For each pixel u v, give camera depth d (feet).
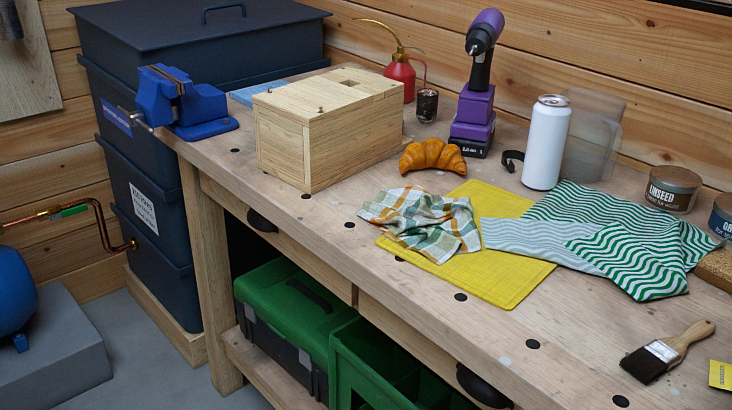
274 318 4.927
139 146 5.348
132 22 5.169
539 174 3.585
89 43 5.464
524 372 2.404
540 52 4.208
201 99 4.220
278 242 4.017
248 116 4.549
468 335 2.578
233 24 5.177
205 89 4.343
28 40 5.528
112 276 7.164
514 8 4.250
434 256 3.014
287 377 5.098
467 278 2.890
